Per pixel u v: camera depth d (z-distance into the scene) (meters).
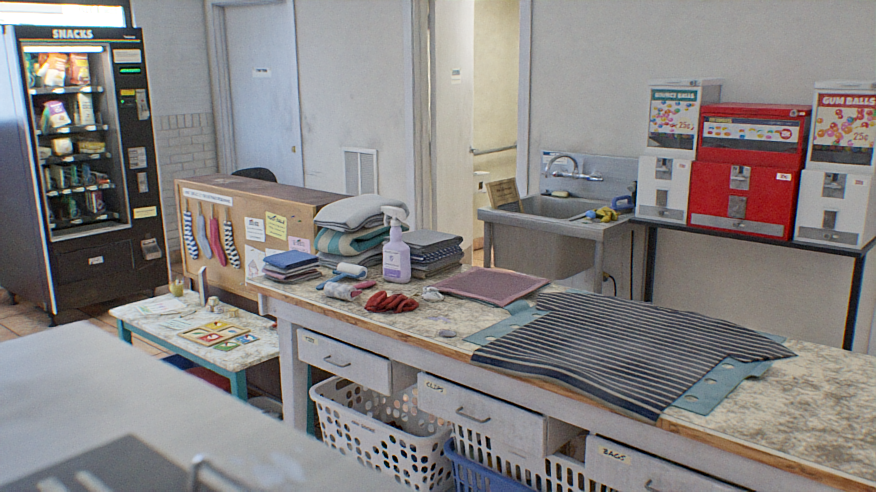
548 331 2.046
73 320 4.707
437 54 4.587
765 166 2.891
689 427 1.555
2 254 4.843
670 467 1.639
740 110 2.908
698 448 1.606
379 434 2.433
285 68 5.453
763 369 1.762
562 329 2.059
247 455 0.572
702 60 3.343
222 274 3.494
